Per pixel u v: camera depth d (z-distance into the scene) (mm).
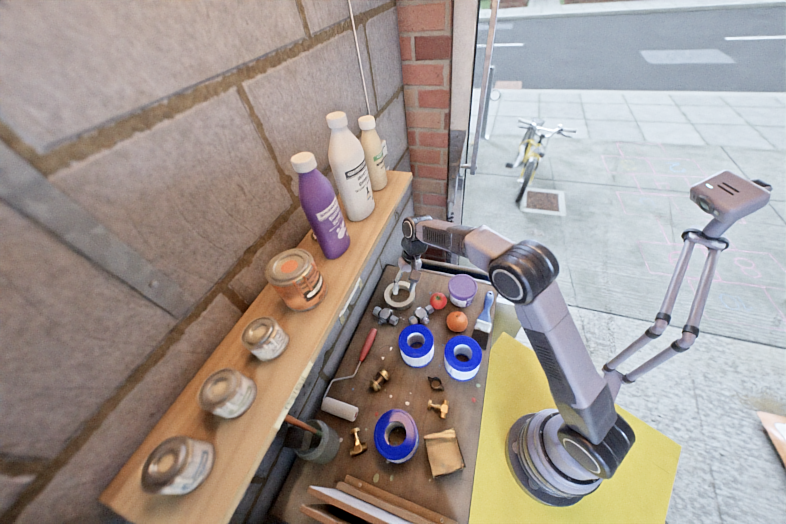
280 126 484
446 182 1225
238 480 320
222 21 361
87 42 252
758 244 2139
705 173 2780
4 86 215
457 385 798
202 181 372
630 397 1520
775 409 1428
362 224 608
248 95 415
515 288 404
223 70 373
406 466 682
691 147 3114
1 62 212
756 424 1394
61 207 253
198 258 386
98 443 313
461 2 797
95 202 276
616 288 1984
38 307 252
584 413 437
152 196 321
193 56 336
